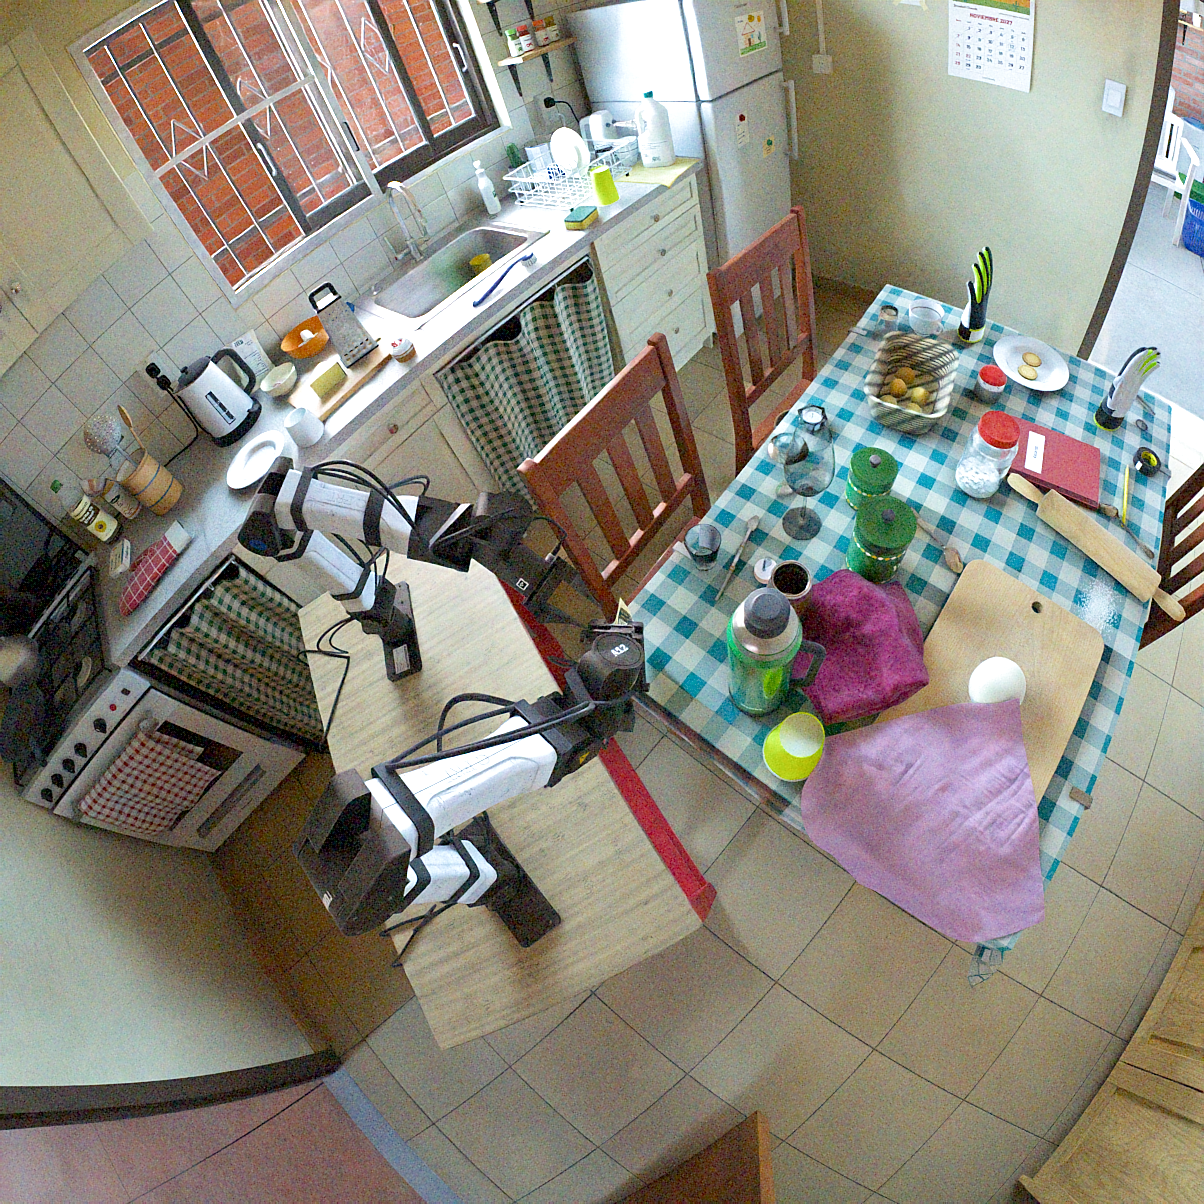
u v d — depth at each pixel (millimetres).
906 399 1012
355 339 1339
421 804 393
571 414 1949
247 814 1505
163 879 1158
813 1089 790
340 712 908
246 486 1213
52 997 499
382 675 934
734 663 618
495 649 912
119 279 1103
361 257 1620
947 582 779
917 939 954
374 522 654
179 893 1168
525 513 670
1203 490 1287
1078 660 618
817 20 1478
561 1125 856
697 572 921
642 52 1513
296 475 649
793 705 746
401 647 948
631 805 1242
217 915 1226
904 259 2016
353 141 1415
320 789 1601
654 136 1610
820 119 1810
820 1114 738
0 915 543
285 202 1373
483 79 1637
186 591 1086
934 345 988
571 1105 892
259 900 1387
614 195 1581
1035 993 737
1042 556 746
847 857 632
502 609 956
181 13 856
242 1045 830
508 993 576
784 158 1954
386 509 668
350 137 1402
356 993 1165
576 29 1584
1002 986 790
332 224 1510
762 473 1005
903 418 931
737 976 1034
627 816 698
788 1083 819
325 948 1264
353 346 1345
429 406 1426
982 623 707
